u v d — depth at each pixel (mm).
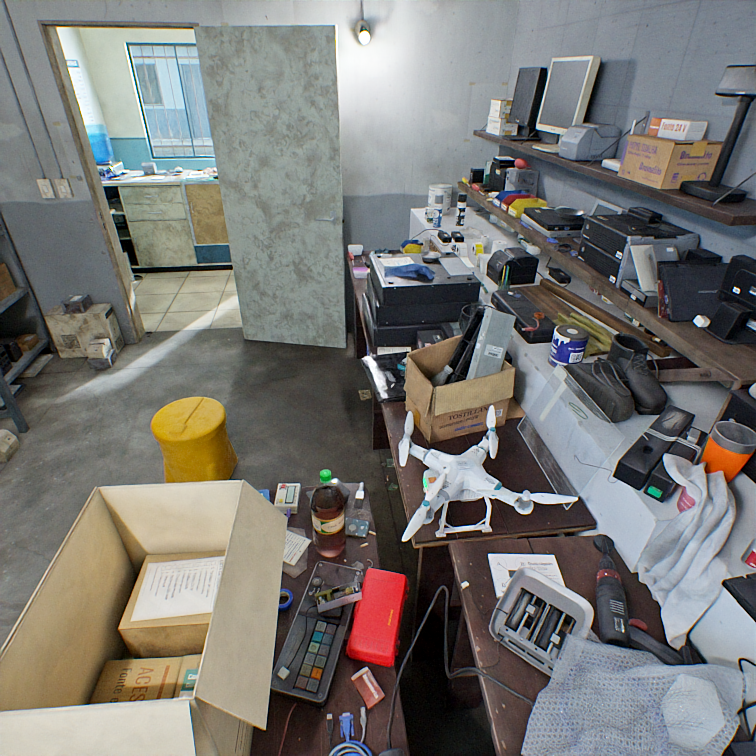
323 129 2925
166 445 2251
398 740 1089
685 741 848
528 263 2186
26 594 1979
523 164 2773
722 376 1227
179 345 3797
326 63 2734
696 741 838
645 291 1569
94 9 2689
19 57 2763
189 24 2778
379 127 3194
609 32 2074
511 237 2903
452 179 3436
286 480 2541
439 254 2225
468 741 1550
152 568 1161
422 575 1472
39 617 853
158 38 5450
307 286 3520
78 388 3273
